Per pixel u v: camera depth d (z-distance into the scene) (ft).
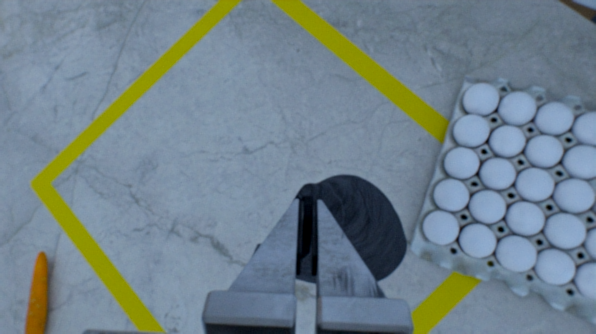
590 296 1.632
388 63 2.163
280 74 2.275
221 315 0.398
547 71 1.993
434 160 2.016
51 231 2.368
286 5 2.354
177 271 2.167
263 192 2.159
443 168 1.909
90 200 2.357
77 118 2.488
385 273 1.365
